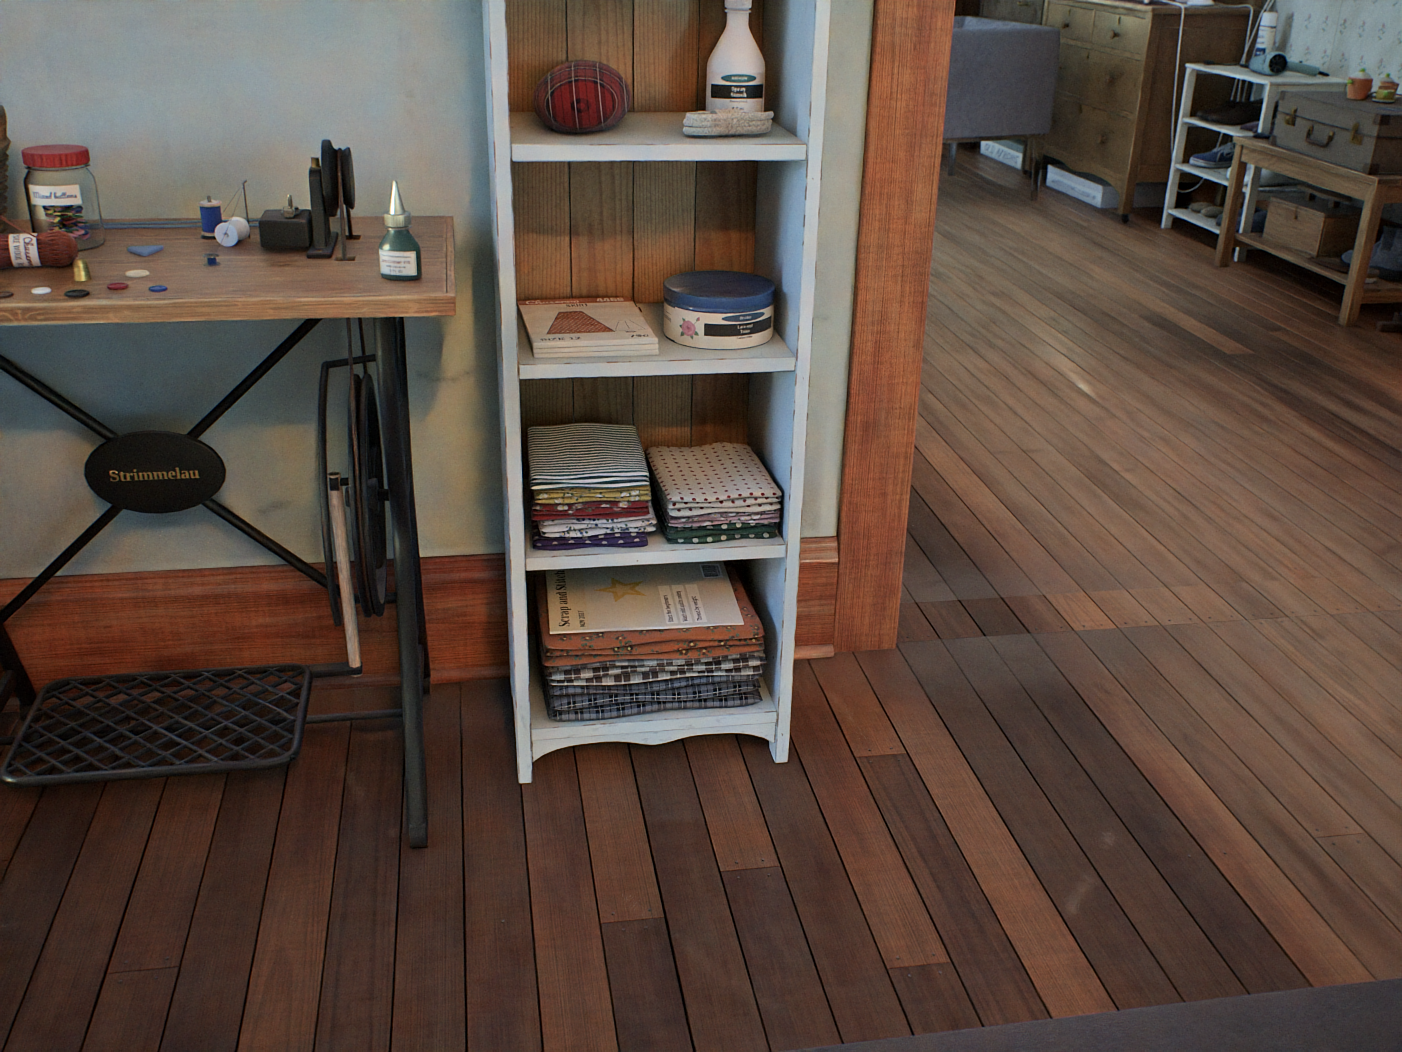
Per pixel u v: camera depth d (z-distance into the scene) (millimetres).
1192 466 3175
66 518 2032
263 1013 1550
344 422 2045
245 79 1829
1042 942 1688
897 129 1986
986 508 2921
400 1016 1551
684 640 1931
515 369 1711
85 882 1748
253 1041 1512
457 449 2093
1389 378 3829
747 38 1748
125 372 1960
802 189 1695
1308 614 2508
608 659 1917
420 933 1676
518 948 1656
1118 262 5045
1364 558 2736
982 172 6745
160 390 1979
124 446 1869
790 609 1922
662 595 2022
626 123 1777
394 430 1656
